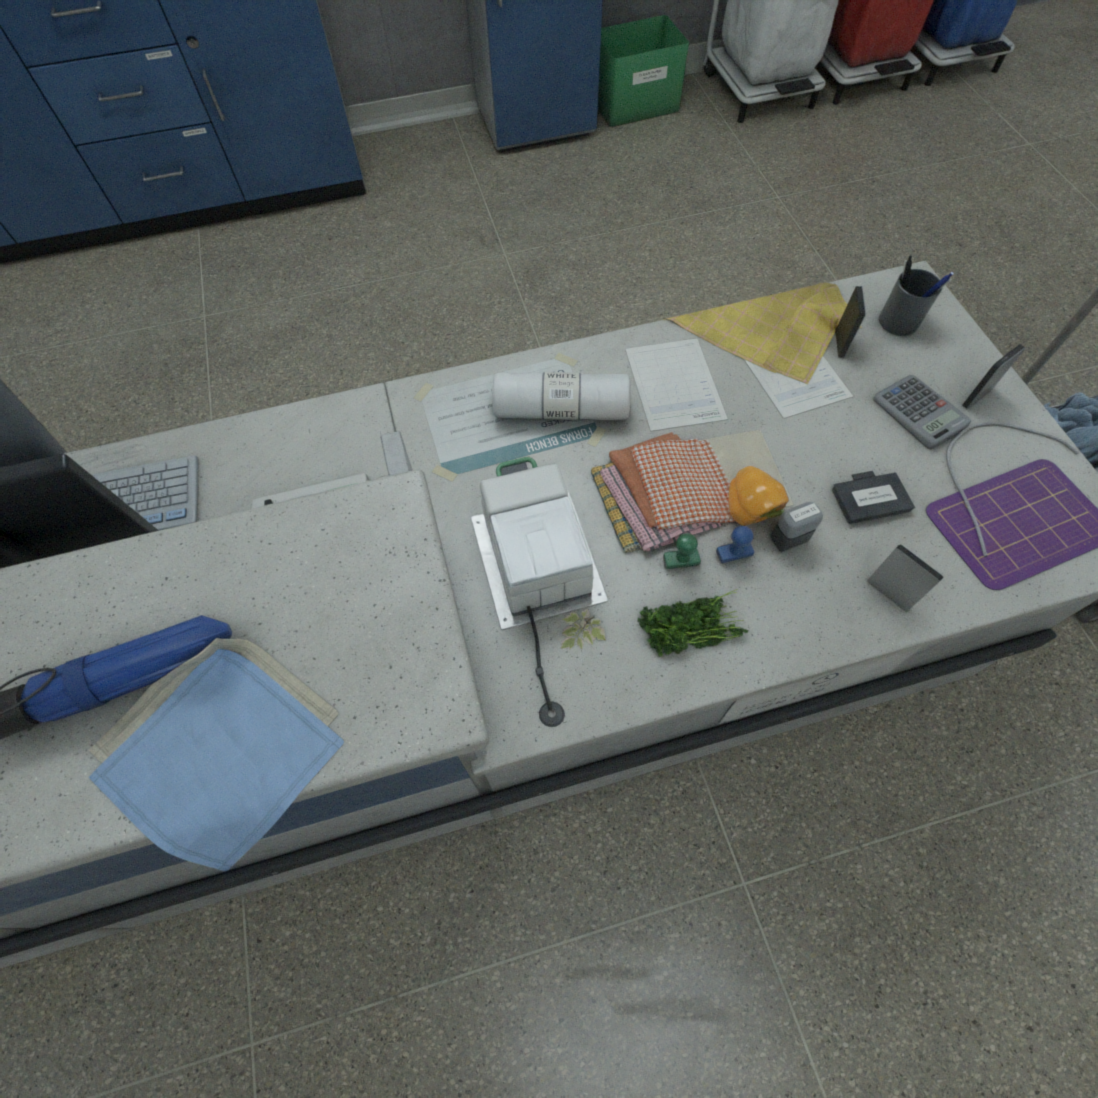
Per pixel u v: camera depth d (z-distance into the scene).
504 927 1.573
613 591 1.151
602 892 1.603
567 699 1.066
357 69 2.857
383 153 2.963
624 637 1.112
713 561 1.174
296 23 2.229
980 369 1.362
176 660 0.691
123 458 1.303
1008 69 3.158
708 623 1.105
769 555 1.177
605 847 1.648
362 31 2.750
